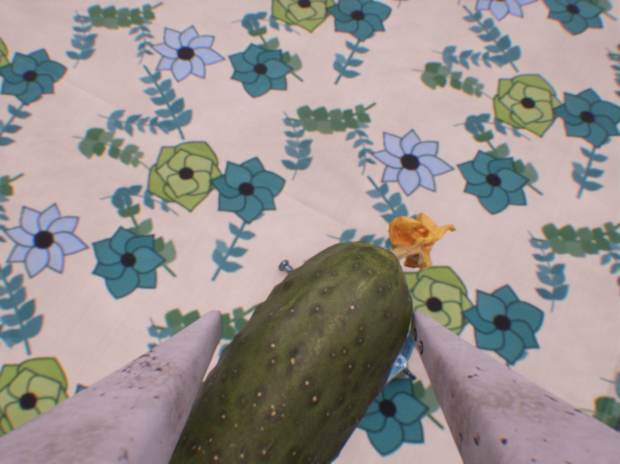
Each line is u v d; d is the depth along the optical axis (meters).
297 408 0.123
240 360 0.131
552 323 0.346
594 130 0.397
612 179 0.383
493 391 0.096
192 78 0.410
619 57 0.420
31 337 0.340
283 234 0.366
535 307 0.349
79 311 0.346
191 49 0.419
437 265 0.359
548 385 0.332
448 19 0.432
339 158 0.387
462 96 0.406
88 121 0.396
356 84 0.409
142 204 0.373
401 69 0.414
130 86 0.407
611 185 0.381
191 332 0.129
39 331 0.341
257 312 0.145
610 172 0.385
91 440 0.078
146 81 0.408
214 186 0.378
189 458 0.121
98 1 0.435
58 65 0.413
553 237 0.367
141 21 0.428
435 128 0.396
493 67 0.416
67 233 0.365
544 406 0.090
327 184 0.379
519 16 0.433
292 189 0.378
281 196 0.376
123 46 0.420
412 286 0.354
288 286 0.143
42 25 0.426
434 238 0.167
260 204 0.373
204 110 0.400
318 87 0.408
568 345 0.341
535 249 0.364
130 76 0.410
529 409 0.089
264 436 0.121
